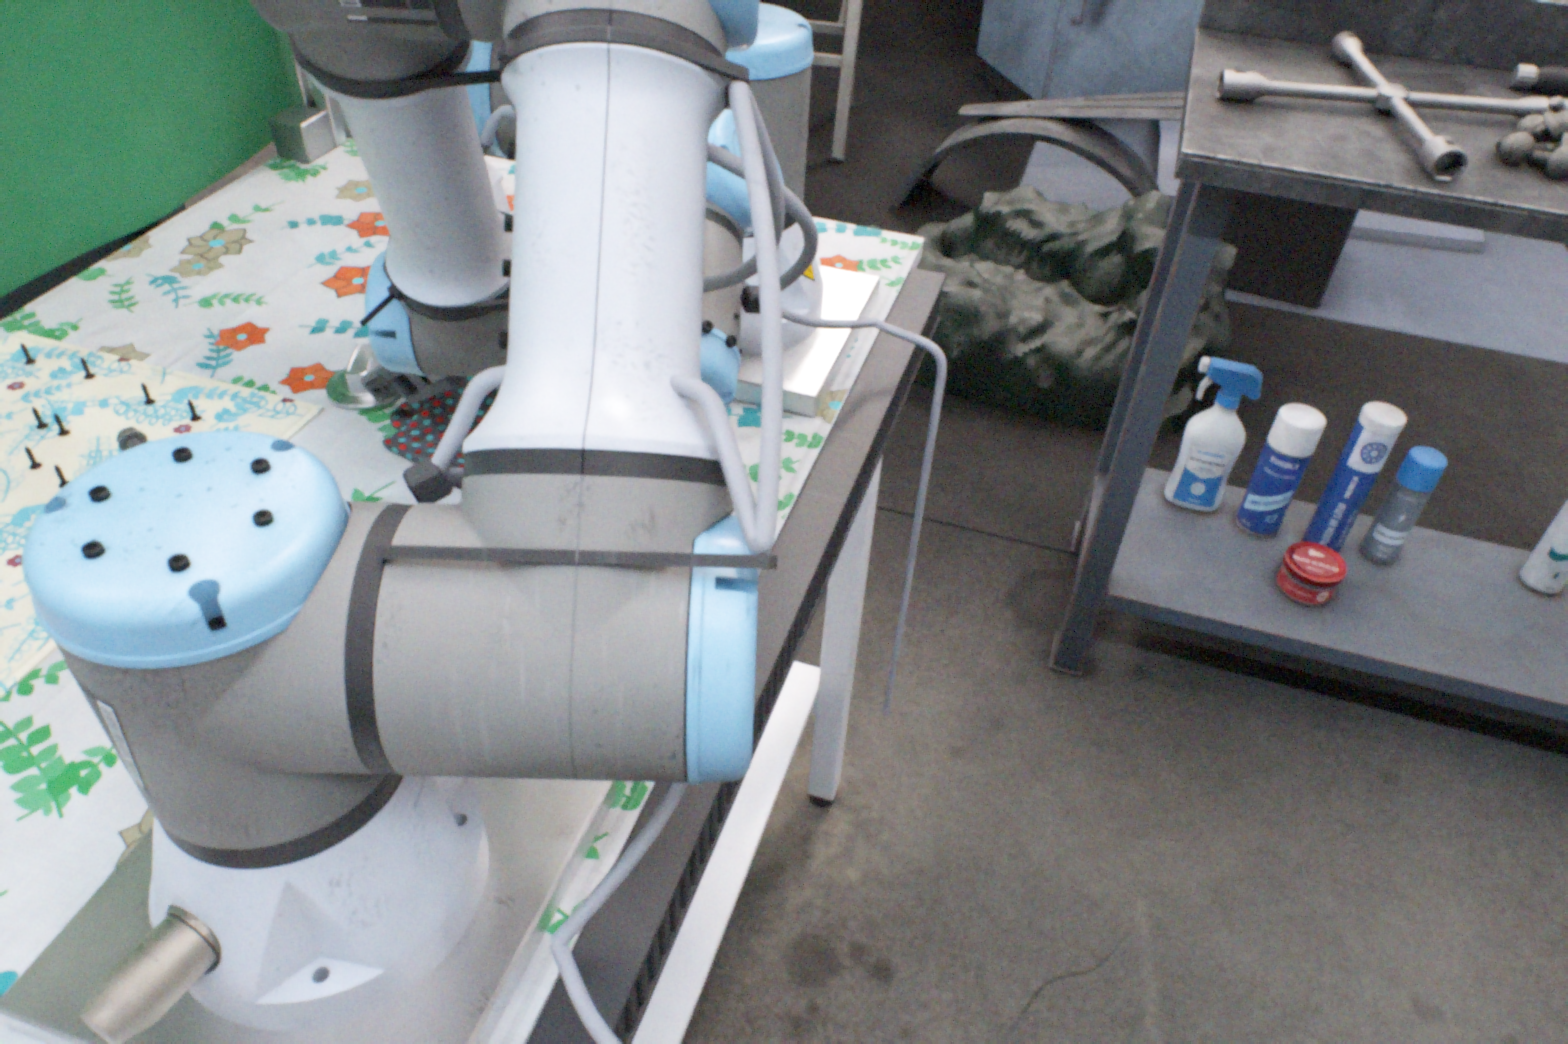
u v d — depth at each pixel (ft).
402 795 1.364
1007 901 4.547
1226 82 3.902
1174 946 4.432
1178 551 5.346
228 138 3.275
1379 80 3.994
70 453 2.295
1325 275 8.139
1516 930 4.553
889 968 4.309
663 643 1.087
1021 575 6.004
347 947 1.359
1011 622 5.737
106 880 1.531
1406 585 5.239
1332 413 7.299
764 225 1.155
